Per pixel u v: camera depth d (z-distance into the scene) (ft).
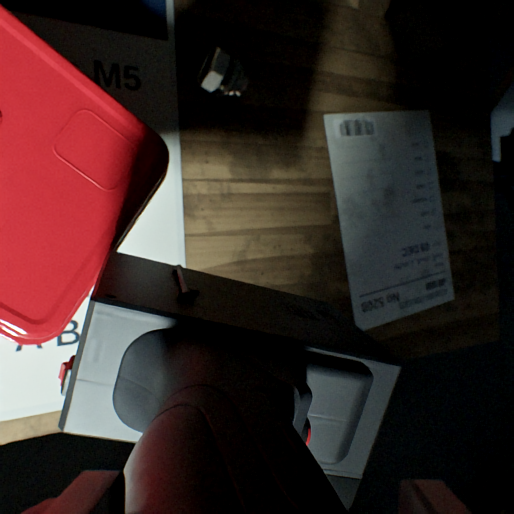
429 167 1.768
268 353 0.590
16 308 0.821
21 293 0.825
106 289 0.594
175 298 0.644
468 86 1.891
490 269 1.944
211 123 1.328
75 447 3.822
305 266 1.481
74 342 1.132
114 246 0.906
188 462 0.329
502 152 5.734
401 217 1.691
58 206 0.857
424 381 5.852
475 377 6.342
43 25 1.108
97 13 1.169
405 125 1.708
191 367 0.518
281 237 1.438
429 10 1.508
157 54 1.244
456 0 1.432
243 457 0.352
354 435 0.665
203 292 0.719
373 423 0.668
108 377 0.575
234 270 1.357
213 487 0.308
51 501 0.279
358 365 0.644
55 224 0.854
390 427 5.555
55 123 0.857
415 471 5.751
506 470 6.652
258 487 0.322
